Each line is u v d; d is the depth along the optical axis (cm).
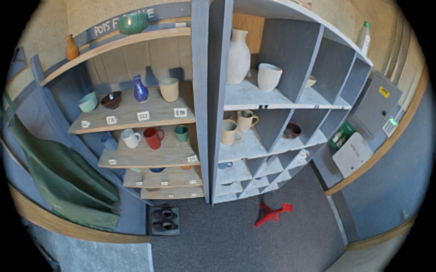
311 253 70.9
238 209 121.6
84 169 38.4
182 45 47.1
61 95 27.2
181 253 81.7
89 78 42.5
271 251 83.7
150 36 20.5
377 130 55.6
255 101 35.5
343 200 97.1
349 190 91.7
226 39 21.2
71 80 32.6
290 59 34.2
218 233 101.4
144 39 20.5
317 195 126.5
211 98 45.5
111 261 50.5
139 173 79.5
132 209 80.4
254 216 115.3
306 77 29.8
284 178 104.1
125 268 51.3
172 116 39.3
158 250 79.6
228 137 54.4
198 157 60.8
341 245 62.7
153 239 87.5
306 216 108.1
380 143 54.6
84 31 24.1
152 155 59.2
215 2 23.0
